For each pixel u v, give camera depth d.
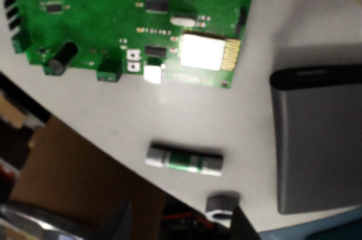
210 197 0.228
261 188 0.203
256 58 0.111
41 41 0.115
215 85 0.124
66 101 0.156
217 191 0.217
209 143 0.166
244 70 0.118
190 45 0.105
